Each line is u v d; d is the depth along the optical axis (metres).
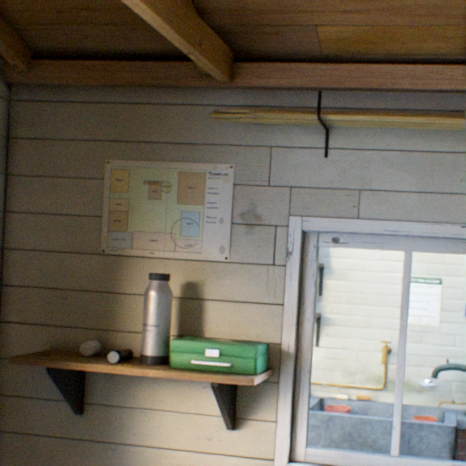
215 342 2.253
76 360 2.319
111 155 2.485
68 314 2.528
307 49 2.311
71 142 2.509
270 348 2.406
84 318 2.518
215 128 2.419
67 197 2.517
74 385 2.448
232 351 2.231
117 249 2.487
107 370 2.248
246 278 2.414
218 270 2.430
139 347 2.485
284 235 2.388
